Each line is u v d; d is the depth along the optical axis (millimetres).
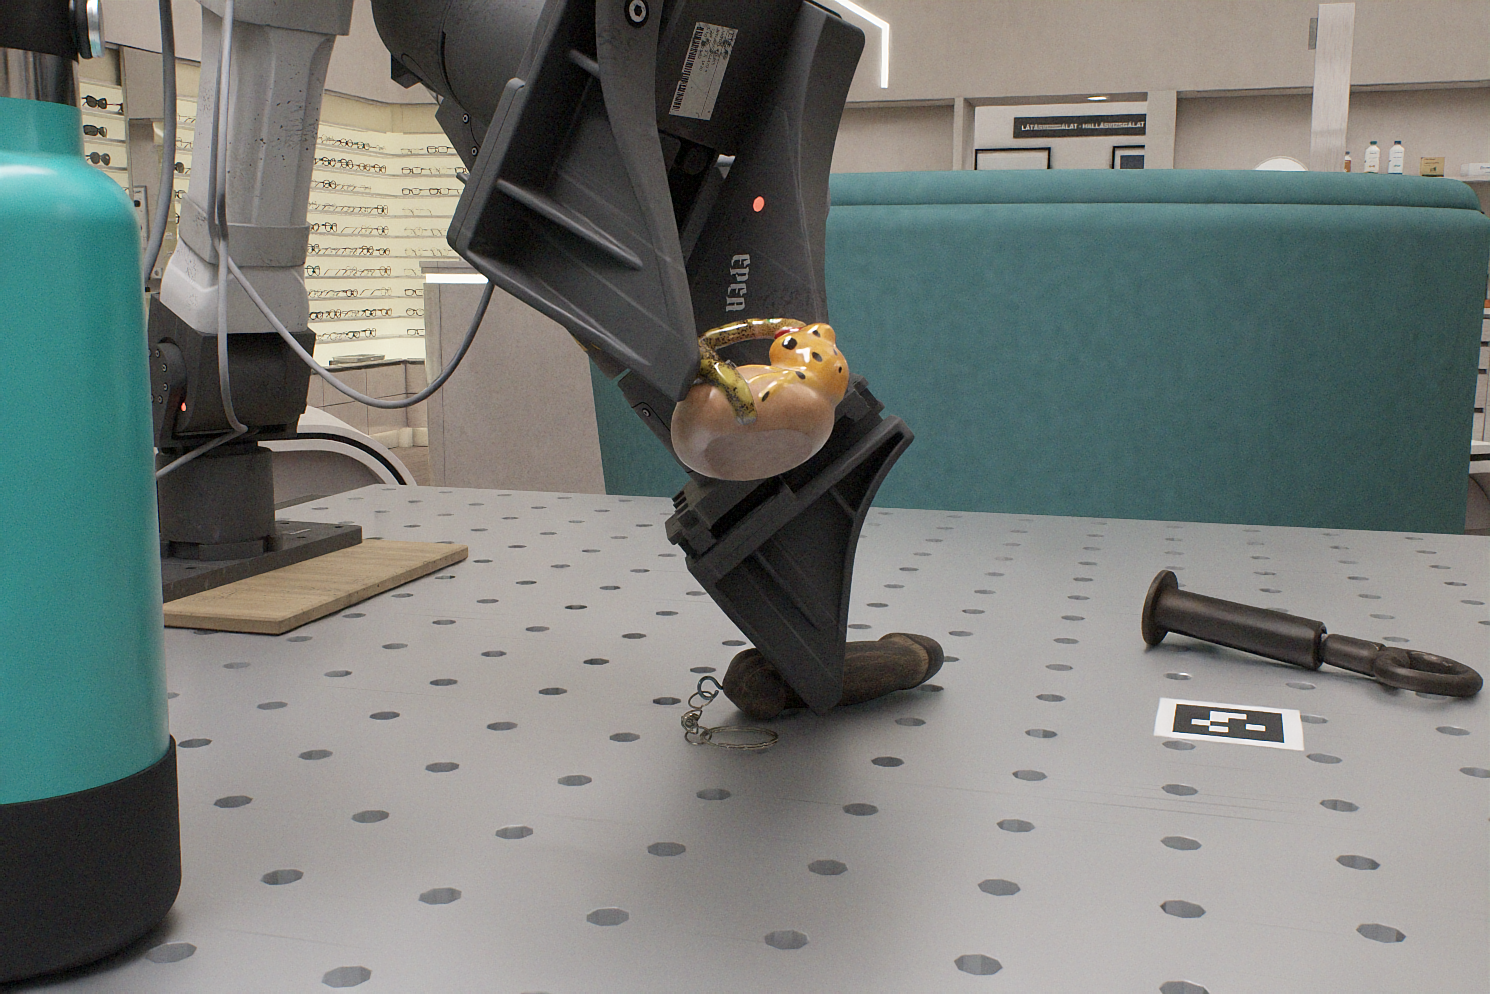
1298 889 448
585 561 941
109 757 389
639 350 385
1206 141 8501
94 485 378
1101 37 8227
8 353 360
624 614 797
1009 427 1348
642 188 380
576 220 395
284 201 788
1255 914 431
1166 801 521
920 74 8524
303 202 798
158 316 822
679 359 377
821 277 426
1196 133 8510
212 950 406
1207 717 618
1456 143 8157
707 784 535
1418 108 8183
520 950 405
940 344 1343
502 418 4947
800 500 570
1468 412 1544
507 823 497
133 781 394
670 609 809
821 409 395
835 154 9094
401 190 9226
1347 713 626
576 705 631
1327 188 1338
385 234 9012
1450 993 386
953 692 653
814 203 435
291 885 448
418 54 478
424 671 684
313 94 775
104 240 376
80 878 385
